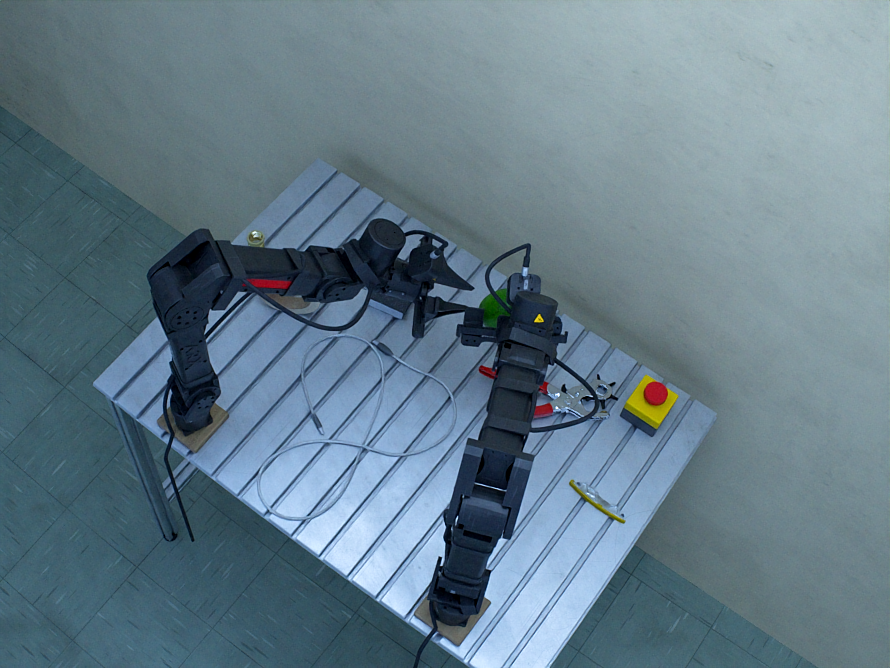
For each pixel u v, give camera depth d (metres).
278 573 2.539
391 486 1.840
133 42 2.391
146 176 2.855
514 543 1.807
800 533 2.154
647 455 1.903
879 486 1.885
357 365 1.945
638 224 1.806
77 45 2.568
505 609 1.763
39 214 2.971
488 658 1.709
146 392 1.887
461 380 1.946
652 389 1.876
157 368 1.911
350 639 2.476
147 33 2.326
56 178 3.035
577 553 1.806
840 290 1.616
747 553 2.340
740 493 2.189
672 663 2.500
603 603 2.563
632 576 2.600
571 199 1.868
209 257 1.517
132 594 2.482
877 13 1.237
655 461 1.898
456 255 2.073
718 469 2.178
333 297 1.687
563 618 1.750
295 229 2.074
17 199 2.991
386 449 1.872
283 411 1.891
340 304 2.002
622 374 1.977
